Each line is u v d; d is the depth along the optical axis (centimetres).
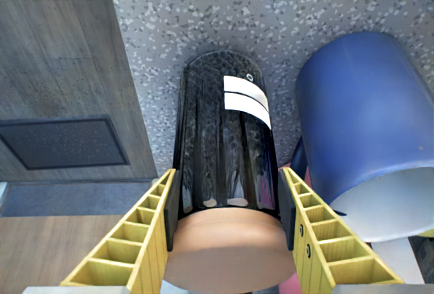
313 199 12.7
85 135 165.5
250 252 13.1
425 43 20.9
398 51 18.9
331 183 16.1
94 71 136.6
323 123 17.9
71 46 127.3
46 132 163.0
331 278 8.5
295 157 24.6
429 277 44.5
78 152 175.7
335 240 10.0
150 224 11.0
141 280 9.2
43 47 127.3
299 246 11.8
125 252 10.2
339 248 10.1
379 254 30.4
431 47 21.2
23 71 135.5
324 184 16.6
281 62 21.7
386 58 18.1
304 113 20.2
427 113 15.7
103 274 9.4
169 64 21.6
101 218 183.6
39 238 176.7
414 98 16.3
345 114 16.9
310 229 10.6
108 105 151.3
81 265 9.2
